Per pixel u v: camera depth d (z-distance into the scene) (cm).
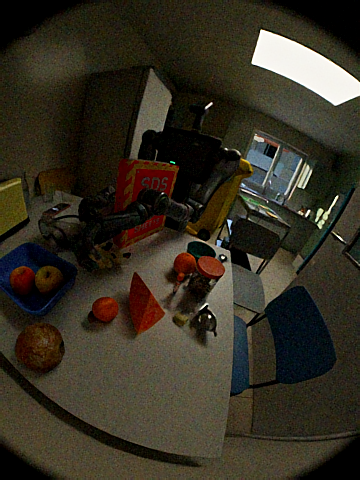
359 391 15.9
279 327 49.8
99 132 103.6
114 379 20.4
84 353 22.5
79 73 65.5
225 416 17.6
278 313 54.3
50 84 53.2
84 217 43.9
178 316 34.6
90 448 8.1
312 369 26.6
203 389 22.2
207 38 69.5
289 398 42.7
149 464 8.8
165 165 47.7
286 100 133.5
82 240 27.0
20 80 33.0
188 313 37.8
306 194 268.3
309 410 28.7
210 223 210.4
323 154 209.7
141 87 77.4
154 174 45.9
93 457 6.4
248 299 86.0
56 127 82.8
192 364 26.6
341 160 183.0
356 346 28.0
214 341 32.3
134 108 88.8
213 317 32.4
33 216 52.4
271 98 148.3
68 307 29.1
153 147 82.0
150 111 101.2
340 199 186.2
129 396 18.6
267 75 100.3
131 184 40.2
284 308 53.0
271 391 56.2
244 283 99.0
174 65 136.4
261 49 61.7
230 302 44.4
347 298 42.6
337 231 60.2
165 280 45.7
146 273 46.0
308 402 32.2
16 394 9.7
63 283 30.4
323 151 206.4
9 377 12.6
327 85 60.4
